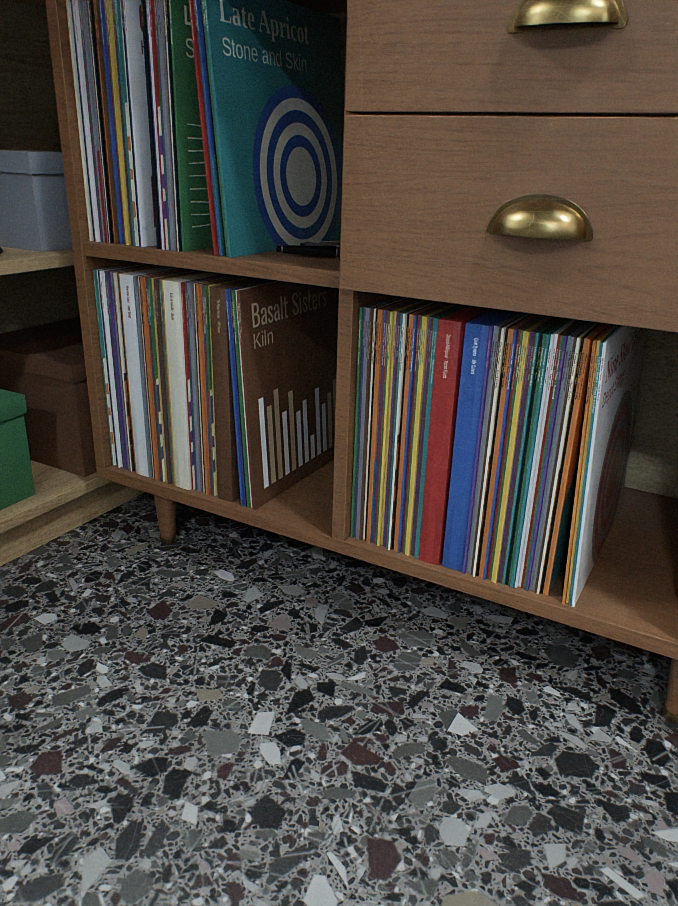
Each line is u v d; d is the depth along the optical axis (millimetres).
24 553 1184
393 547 958
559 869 688
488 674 945
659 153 633
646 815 749
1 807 733
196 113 932
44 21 1317
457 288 762
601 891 669
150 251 981
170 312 1008
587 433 778
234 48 881
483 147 703
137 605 1062
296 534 1012
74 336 1351
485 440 839
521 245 716
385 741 831
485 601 1101
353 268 814
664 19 600
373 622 1042
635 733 856
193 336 1009
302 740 829
